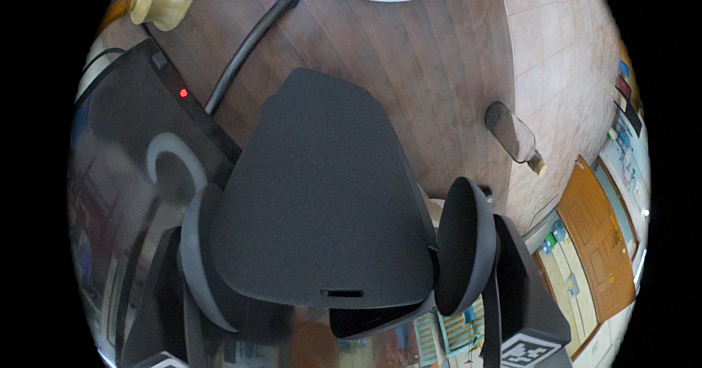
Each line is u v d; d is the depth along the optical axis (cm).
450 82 17.1
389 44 14.5
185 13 7.8
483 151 23.5
